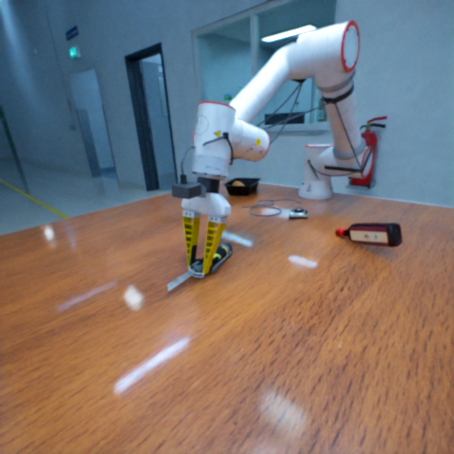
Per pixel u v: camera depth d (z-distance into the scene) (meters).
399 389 0.339
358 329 0.437
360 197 1.148
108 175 6.759
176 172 4.169
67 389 0.358
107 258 0.711
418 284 0.546
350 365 0.375
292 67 0.800
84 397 0.347
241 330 0.446
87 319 0.488
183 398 0.340
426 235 0.764
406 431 0.294
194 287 0.569
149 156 4.789
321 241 0.755
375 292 0.527
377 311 0.476
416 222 0.858
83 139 6.220
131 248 0.763
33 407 0.337
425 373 0.359
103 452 0.287
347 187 2.291
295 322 0.458
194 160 0.557
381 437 0.289
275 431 0.299
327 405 0.324
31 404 0.341
